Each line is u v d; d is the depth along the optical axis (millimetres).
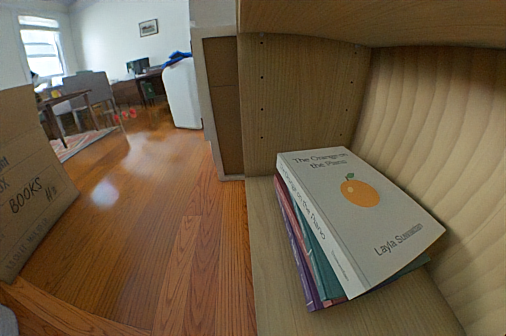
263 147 351
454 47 90
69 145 971
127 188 488
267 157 366
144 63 2354
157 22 2107
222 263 283
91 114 1151
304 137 345
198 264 279
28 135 240
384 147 256
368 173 215
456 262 99
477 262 71
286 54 250
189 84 829
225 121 381
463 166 109
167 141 861
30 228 216
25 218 208
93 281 206
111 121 1625
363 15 111
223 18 369
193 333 168
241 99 290
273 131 332
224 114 367
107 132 1164
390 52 198
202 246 316
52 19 1209
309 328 125
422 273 142
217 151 433
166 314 188
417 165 184
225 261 286
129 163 648
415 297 118
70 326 116
